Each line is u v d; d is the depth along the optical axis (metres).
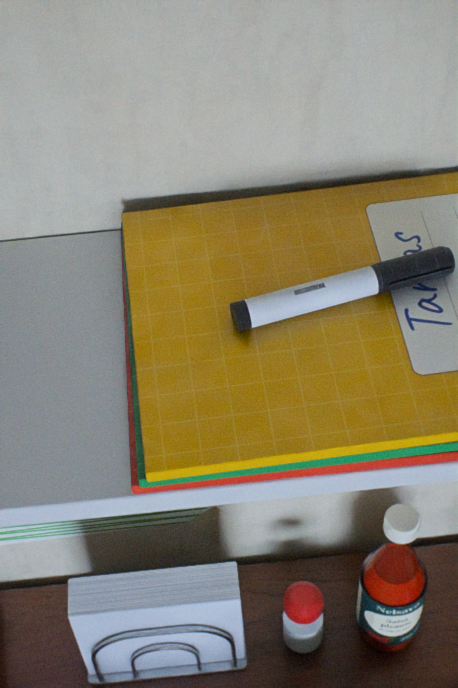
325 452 0.585
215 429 0.595
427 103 0.676
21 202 0.709
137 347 0.634
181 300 0.655
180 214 0.701
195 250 0.680
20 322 0.686
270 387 0.611
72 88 0.644
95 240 0.728
